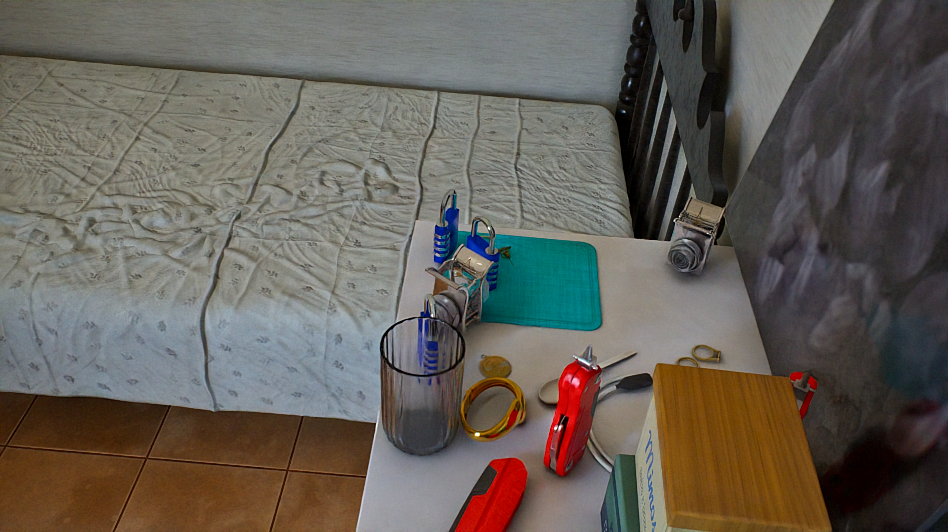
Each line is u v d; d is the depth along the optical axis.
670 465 0.478
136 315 1.555
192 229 1.714
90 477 1.831
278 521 1.776
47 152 1.909
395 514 0.633
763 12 1.324
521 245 0.898
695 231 0.853
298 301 1.570
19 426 1.925
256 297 1.572
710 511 0.455
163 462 1.873
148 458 1.879
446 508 0.640
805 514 0.458
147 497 1.801
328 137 2.031
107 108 2.075
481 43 2.228
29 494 1.789
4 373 1.674
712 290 0.863
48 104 2.073
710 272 0.886
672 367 0.539
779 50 1.233
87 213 1.736
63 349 1.619
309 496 1.829
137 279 1.594
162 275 1.607
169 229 1.717
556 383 0.743
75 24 2.260
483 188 1.908
